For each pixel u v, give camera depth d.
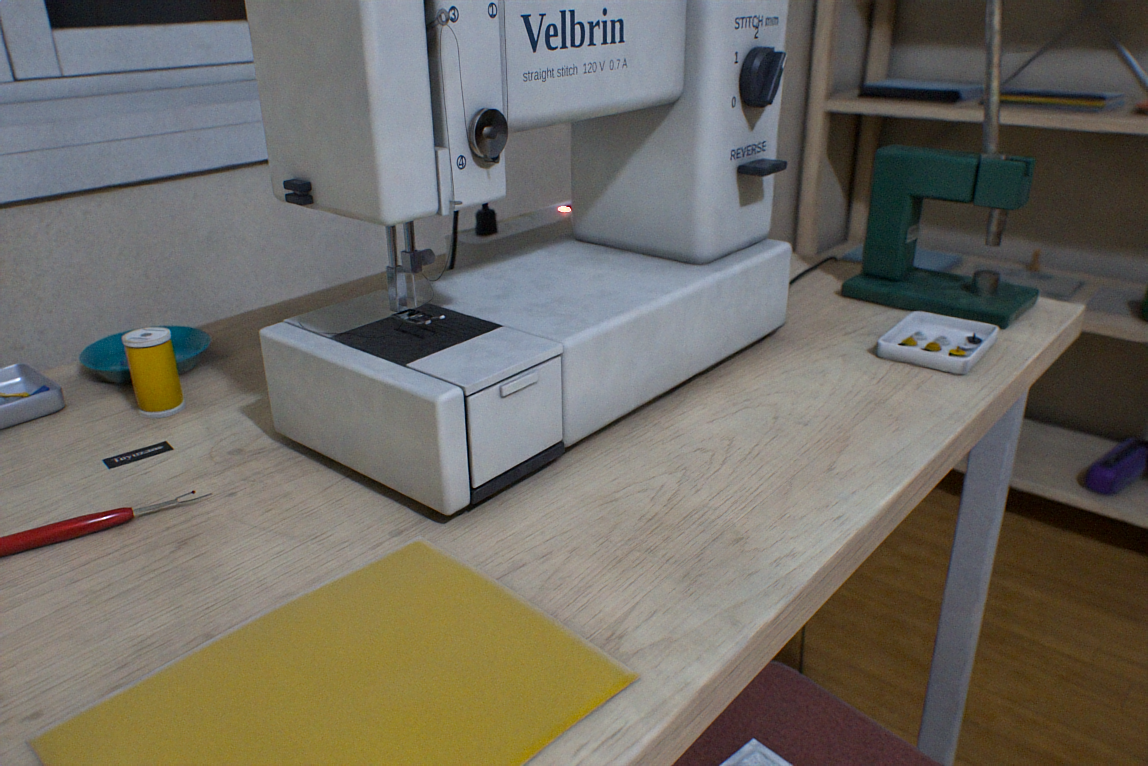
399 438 0.517
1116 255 1.844
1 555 0.496
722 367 0.723
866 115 2.027
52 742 0.375
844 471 0.570
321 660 0.416
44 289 0.838
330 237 1.058
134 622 0.447
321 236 1.049
